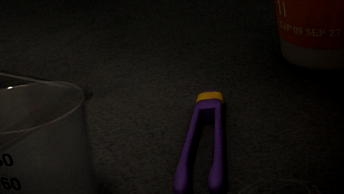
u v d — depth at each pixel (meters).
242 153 0.434
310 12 0.498
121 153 0.457
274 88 0.506
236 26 0.625
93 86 0.558
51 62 0.617
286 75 0.522
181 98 0.515
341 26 0.493
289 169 0.410
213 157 0.417
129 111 0.509
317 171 0.403
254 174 0.411
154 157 0.446
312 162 0.412
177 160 0.439
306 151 0.424
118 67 0.585
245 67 0.546
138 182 0.423
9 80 0.579
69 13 0.731
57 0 0.778
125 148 0.462
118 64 0.590
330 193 0.382
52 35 0.679
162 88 0.535
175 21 0.661
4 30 0.715
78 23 0.699
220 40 0.602
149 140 0.467
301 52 0.515
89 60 0.608
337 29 0.494
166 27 0.650
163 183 0.417
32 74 0.600
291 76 0.519
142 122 0.491
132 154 0.454
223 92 0.513
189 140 0.436
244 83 0.521
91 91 0.550
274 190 0.393
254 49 0.574
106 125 0.495
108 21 0.690
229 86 0.520
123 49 0.618
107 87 0.552
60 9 0.748
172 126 0.479
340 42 0.497
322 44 0.502
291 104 0.480
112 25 0.678
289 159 0.419
